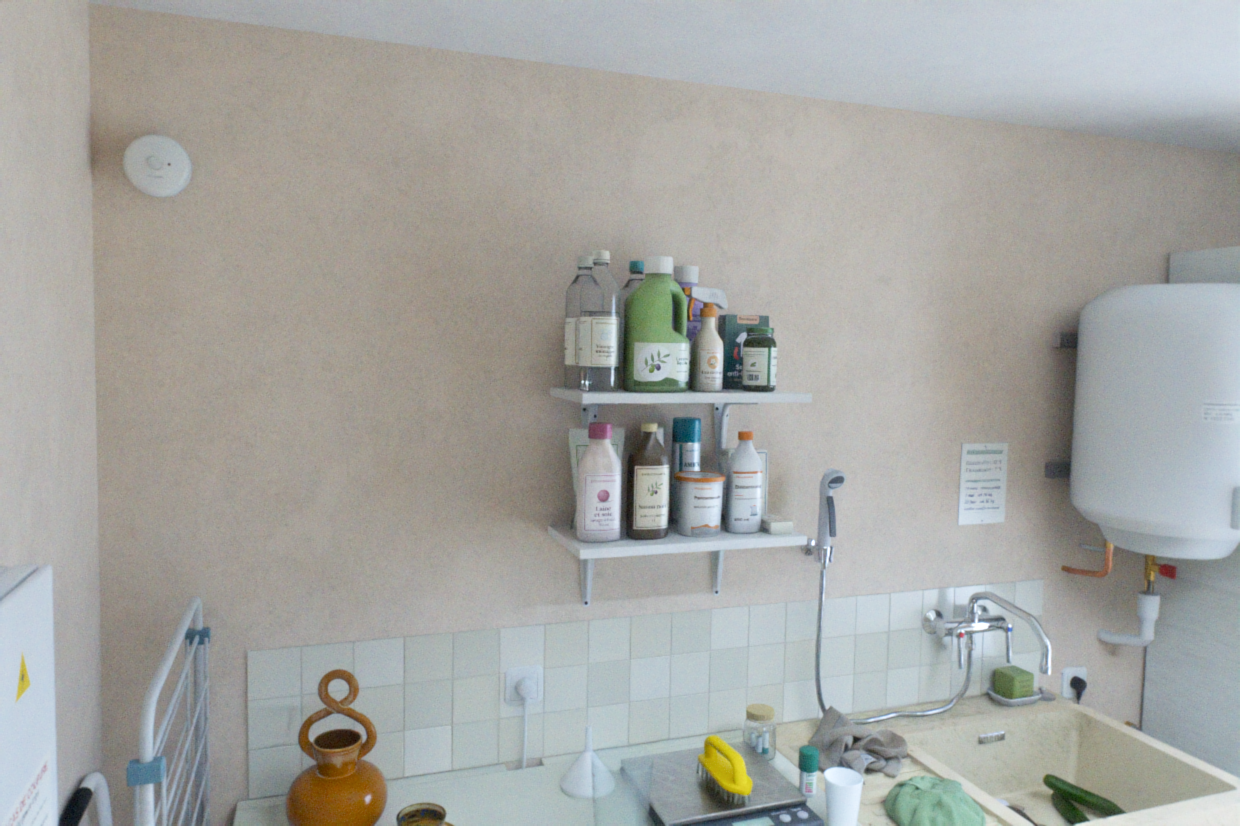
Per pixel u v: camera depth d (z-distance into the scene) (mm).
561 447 1887
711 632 2034
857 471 2144
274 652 1714
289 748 1735
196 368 1637
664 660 1999
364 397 1742
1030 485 2330
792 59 1768
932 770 1900
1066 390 2350
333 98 1685
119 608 1621
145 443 1617
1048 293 2307
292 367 1694
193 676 1672
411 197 1746
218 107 1620
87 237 1531
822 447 2106
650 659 1987
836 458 2122
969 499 2262
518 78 1802
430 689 1822
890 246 2132
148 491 1624
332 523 1738
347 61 1689
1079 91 1945
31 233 1225
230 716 1699
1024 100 2022
